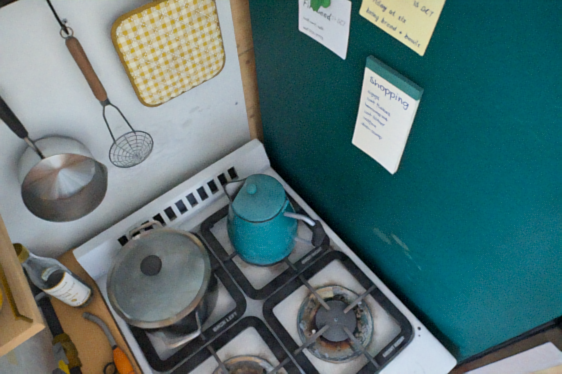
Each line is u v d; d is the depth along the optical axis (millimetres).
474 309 621
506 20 328
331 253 848
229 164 927
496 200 455
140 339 767
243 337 789
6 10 502
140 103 749
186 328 722
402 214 645
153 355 749
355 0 463
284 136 871
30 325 455
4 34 520
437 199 547
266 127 929
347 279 844
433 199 554
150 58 635
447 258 606
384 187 645
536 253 446
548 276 450
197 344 757
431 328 792
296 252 885
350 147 664
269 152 1008
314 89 655
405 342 739
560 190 375
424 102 464
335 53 554
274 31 656
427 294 726
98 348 772
